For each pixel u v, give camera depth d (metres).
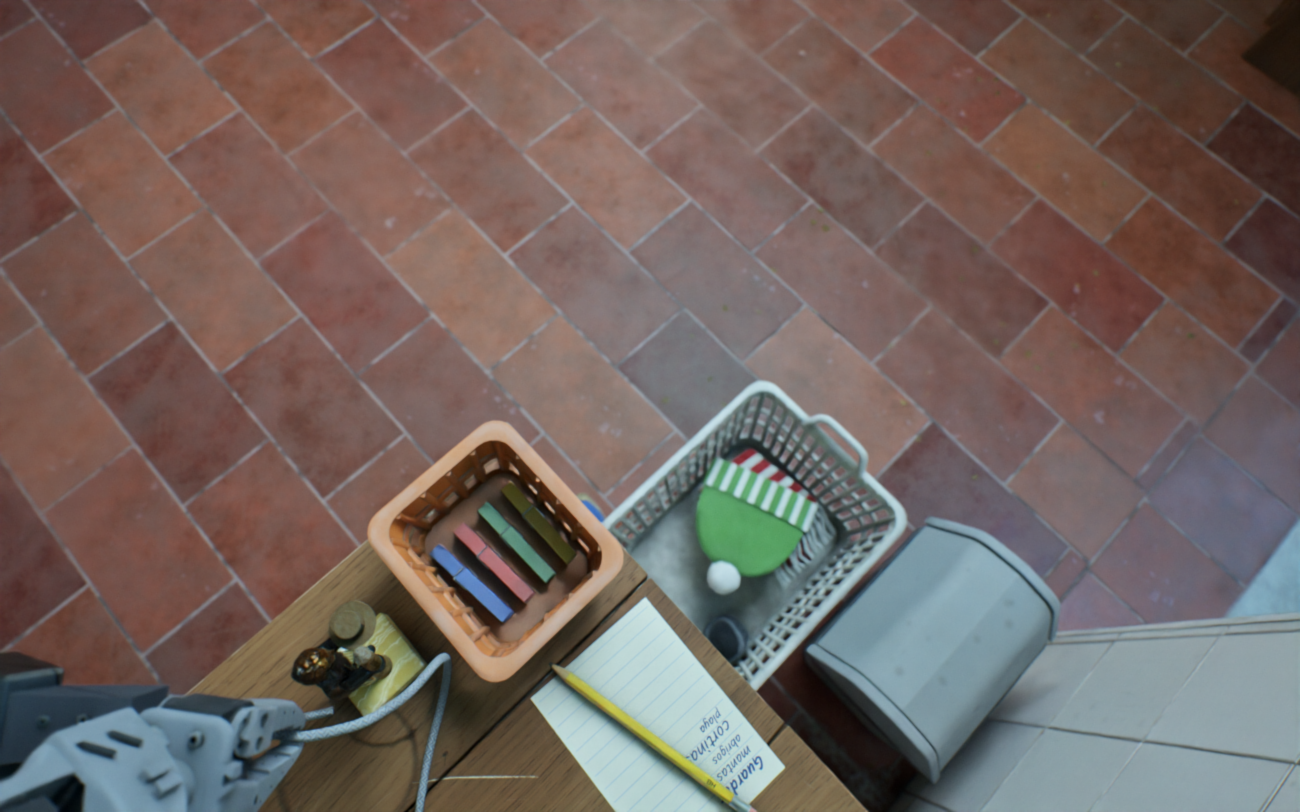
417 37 1.696
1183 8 1.790
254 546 1.329
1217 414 1.462
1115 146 1.657
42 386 1.412
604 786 0.542
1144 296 1.540
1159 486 1.413
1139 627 1.035
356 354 1.450
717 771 0.548
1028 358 1.488
